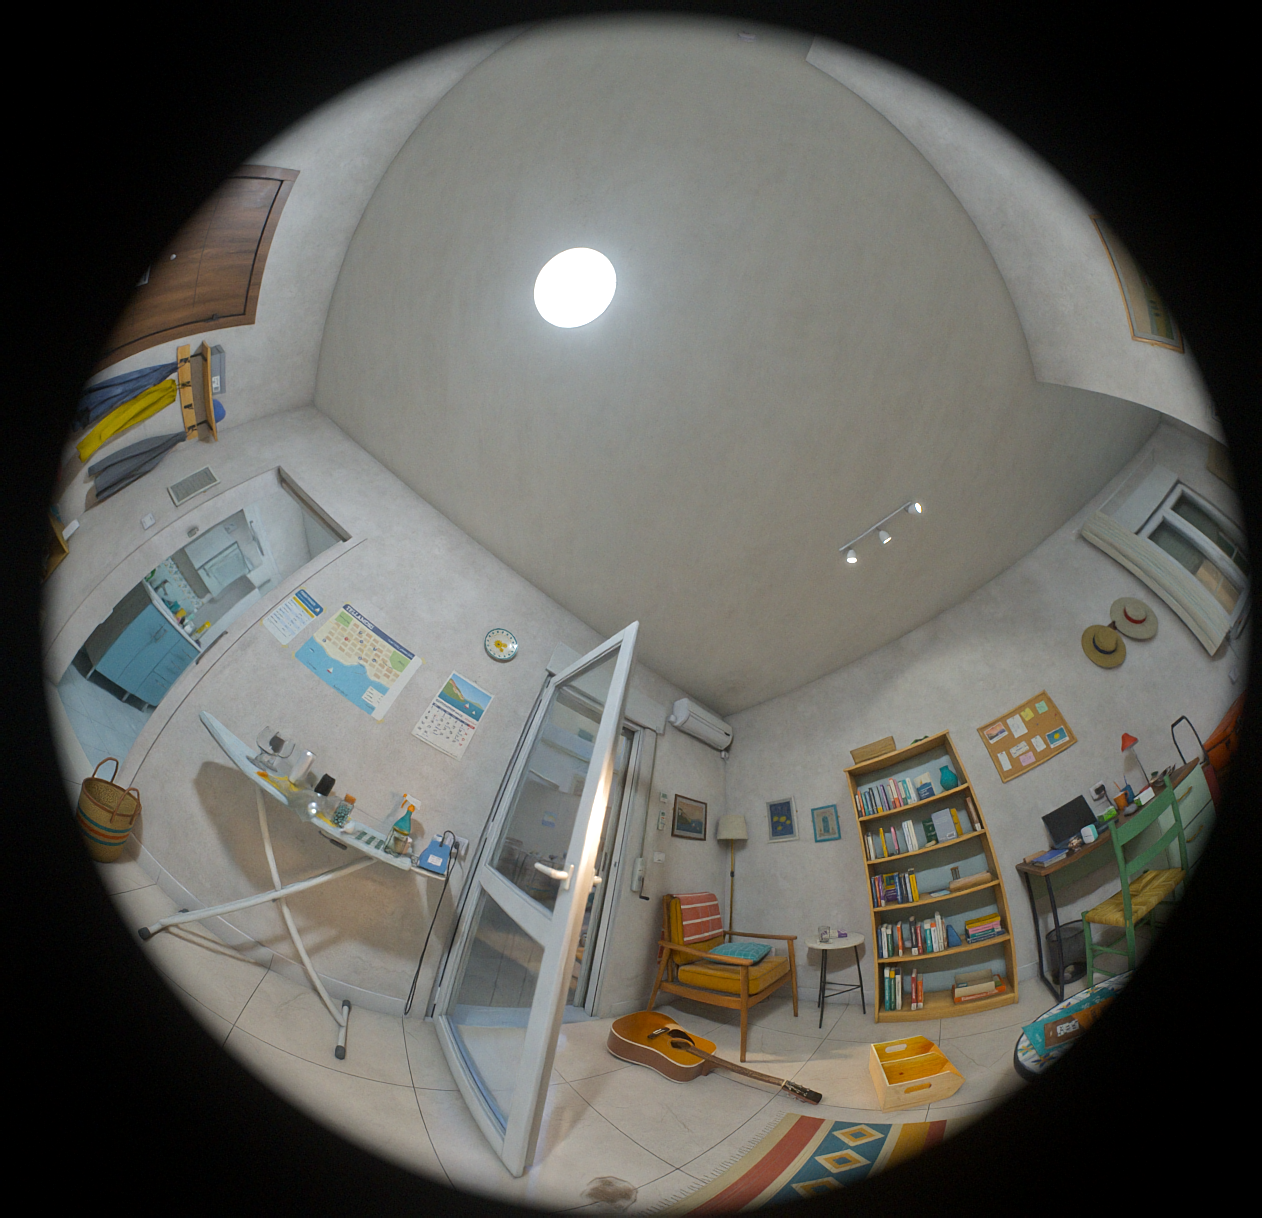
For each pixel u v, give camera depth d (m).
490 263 0.642
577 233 0.571
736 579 1.844
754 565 1.748
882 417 0.967
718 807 2.237
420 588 1.402
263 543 1.227
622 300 0.829
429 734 1.076
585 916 2.541
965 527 1.178
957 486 1.039
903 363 0.738
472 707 1.321
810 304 0.699
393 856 0.505
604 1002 0.666
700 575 1.867
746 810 2.137
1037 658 0.822
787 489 1.375
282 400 0.715
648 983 0.858
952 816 0.853
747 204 0.397
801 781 1.944
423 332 0.863
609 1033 0.424
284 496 1.259
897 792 1.153
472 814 1.014
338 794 0.621
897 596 1.679
